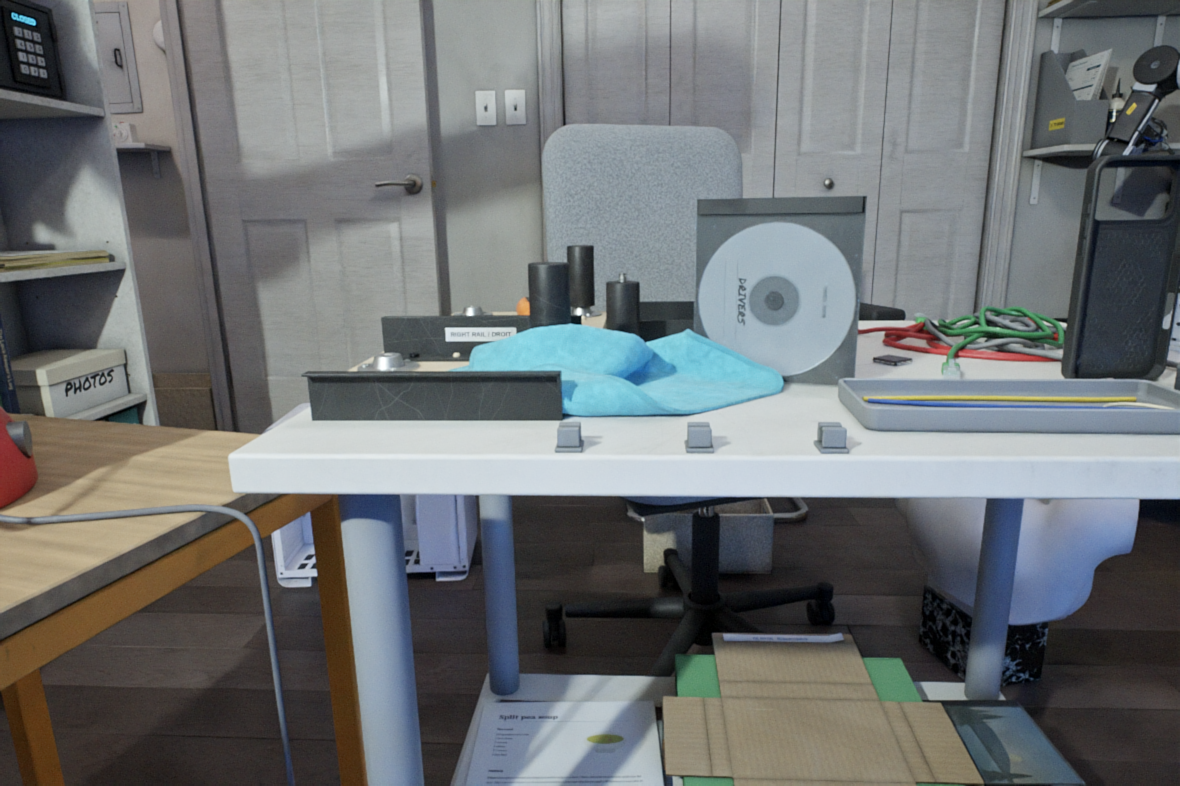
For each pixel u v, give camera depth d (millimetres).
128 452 626
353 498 482
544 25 2558
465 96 2637
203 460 602
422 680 1381
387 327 636
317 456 433
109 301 1793
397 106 2498
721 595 1396
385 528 492
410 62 2461
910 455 415
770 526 1736
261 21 2475
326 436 468
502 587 946
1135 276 564
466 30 2586
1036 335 691
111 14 2873
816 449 428
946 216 2675
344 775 702
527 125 2649
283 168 2582
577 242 1417
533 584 1734
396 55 2460
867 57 2561
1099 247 555
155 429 693
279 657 1460
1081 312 554
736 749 834
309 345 2729
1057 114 2397
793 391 566
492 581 944
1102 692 1316
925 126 2604
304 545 1903
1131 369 582
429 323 633
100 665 1442
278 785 1131
